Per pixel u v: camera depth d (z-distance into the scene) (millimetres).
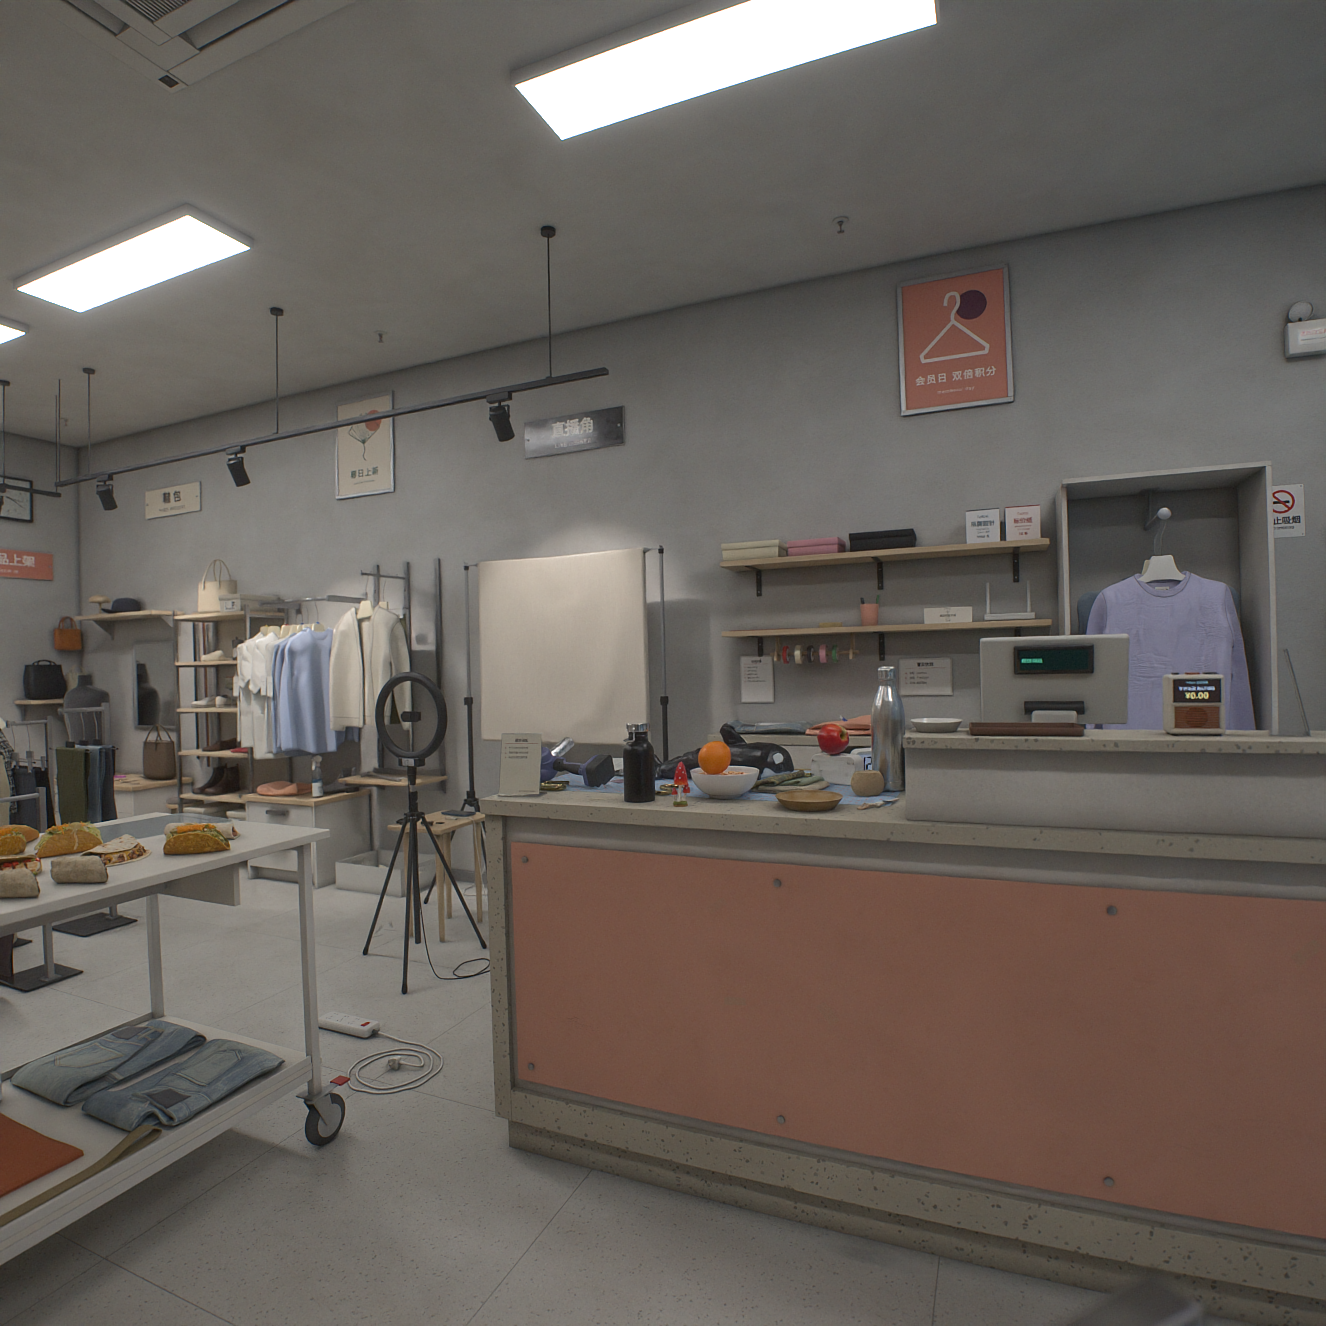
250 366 4435
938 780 1518
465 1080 2275
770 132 2561
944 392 3374
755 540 3731
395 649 4188
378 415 3471
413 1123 2055
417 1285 1491
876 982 1563
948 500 3382
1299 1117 1276
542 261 3382
